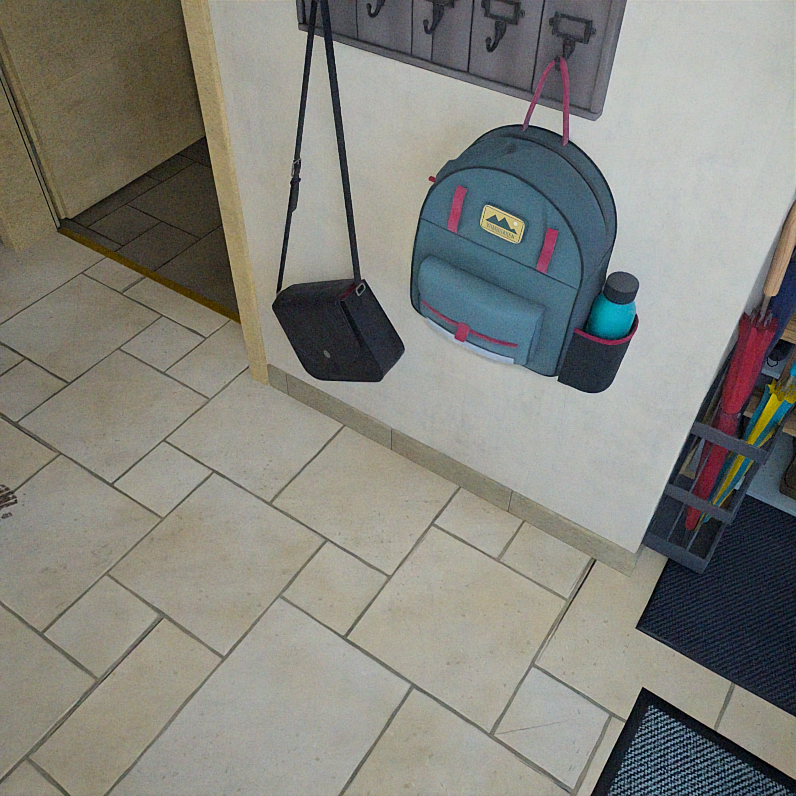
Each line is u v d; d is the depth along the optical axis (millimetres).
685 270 1187
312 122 1436
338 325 1603
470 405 1683
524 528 1808
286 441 1977
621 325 1182
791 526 1816
